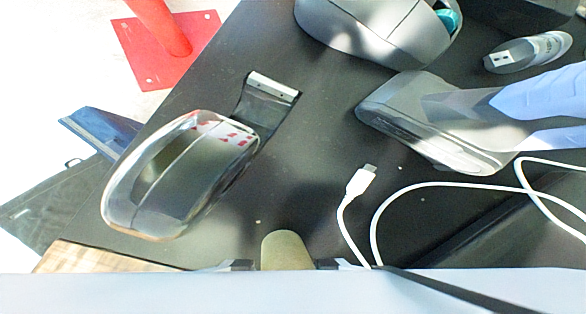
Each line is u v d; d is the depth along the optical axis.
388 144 0.137
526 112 0.071
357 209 0.131
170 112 0.118
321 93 0.132
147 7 0.565
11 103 0.746
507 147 0.091
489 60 0.133
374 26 0.109
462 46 0.149
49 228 0.524
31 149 0.748
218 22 0.855
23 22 0.764
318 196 0.128
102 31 0.801
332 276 0.053
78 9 0.793
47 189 0.533
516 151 0.101
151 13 0.587
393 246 0.134
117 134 0.531
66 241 0.108
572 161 0.158
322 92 0.132
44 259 0.105
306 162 0.128
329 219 0.128
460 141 0.102
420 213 0.138
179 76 0.823
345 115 0.133
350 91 0.135
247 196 0.122
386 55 0.125
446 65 0.146
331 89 0.133
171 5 0.844
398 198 0.136
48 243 0.524
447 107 0.096
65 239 0.109
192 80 0.121
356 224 0.131
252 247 0.121
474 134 0.095
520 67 0.134
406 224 0.136
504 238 0.123
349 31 0.115
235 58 0.125
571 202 0.131
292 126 0.128
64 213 0.528
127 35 0.802
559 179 0.136
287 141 0.127
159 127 0.117
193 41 0.837
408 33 0.111
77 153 0.769
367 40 0.117
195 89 0.121
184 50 0.792
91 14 0.799
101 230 0.110
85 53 0.789
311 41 0.132
